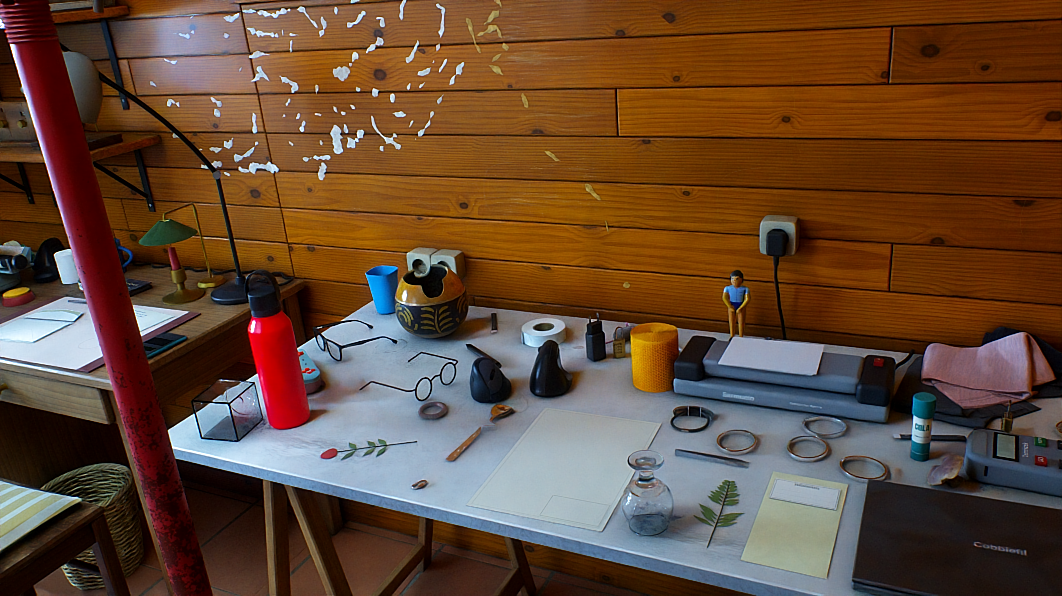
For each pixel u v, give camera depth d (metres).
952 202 1.472
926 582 0.998
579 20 1.637
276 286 1.438
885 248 1.548
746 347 1.490
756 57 1.523
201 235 2.152
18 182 2.564
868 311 1.603
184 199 2.284
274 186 2.128
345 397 1.599
